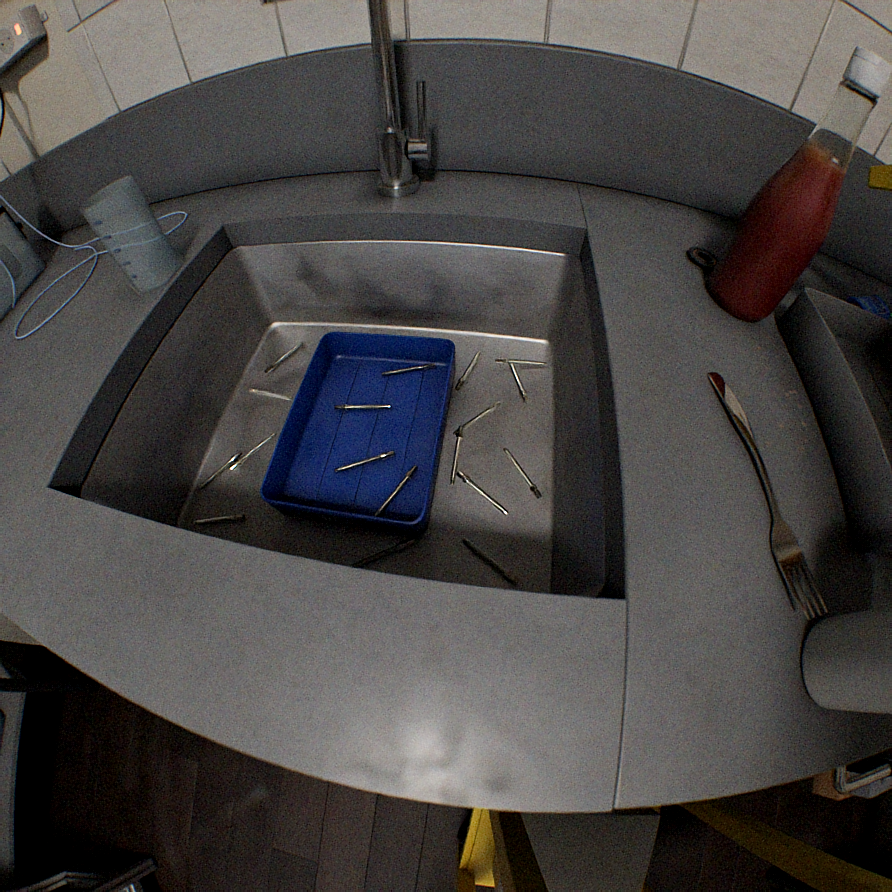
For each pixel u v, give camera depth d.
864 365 0.257
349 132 0.362
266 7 0.222
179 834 0.640
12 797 0.398
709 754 0.135
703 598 0.173
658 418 0.227
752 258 0.228
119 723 0.781
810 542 0.183
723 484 0.204
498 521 0.379
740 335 0.267
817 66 0.179
